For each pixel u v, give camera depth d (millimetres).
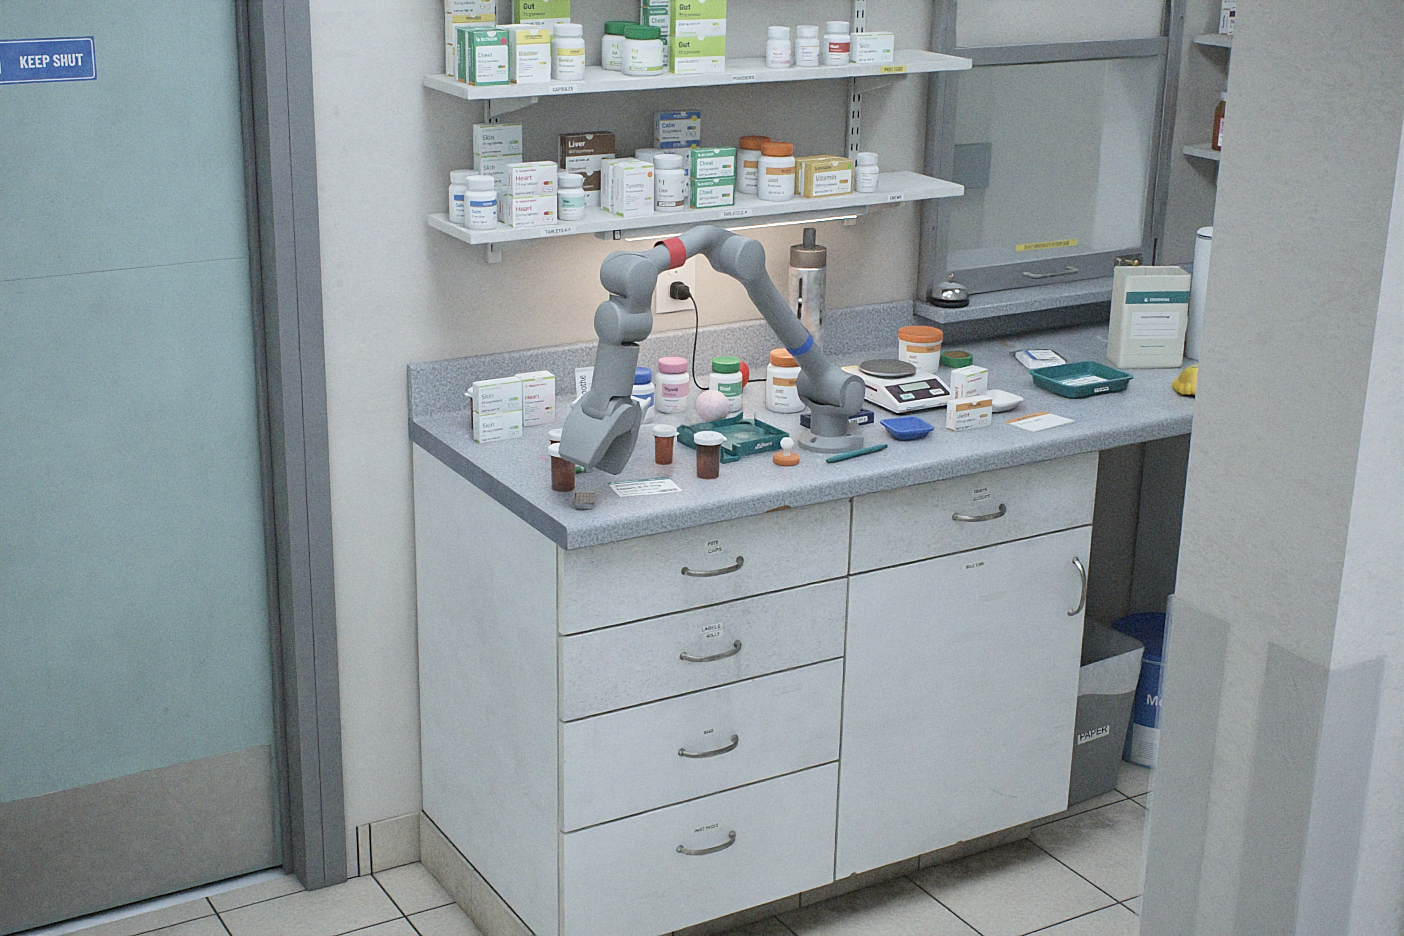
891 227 3896
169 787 3536
